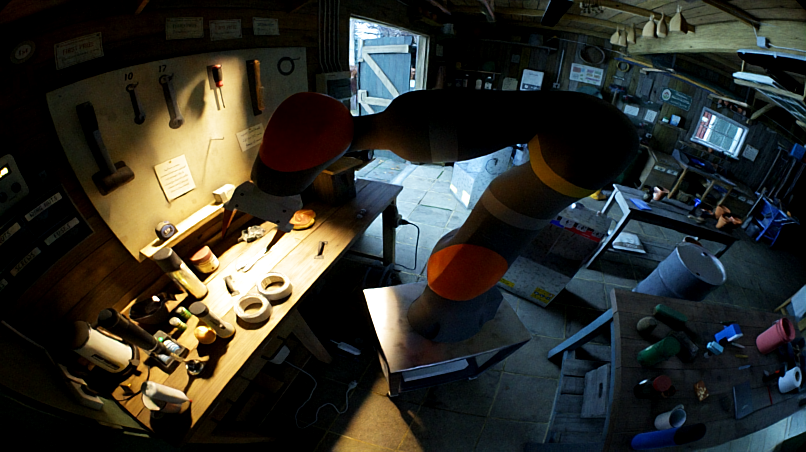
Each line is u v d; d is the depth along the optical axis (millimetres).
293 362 1257
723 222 1374
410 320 848
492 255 500
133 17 319
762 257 2145
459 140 336
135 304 663
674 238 2525
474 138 333
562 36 2536
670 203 1729
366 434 1028
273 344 796
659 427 413
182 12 449
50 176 365
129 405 402
